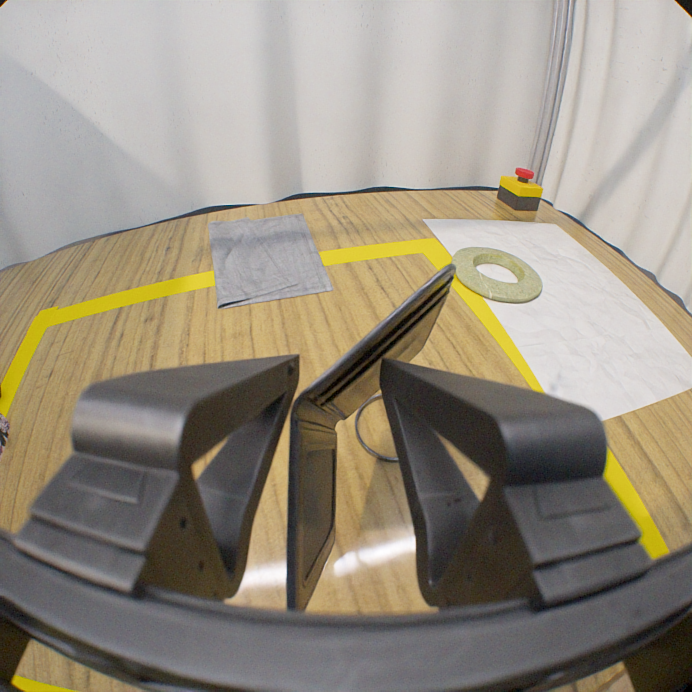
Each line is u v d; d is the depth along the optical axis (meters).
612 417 0.259
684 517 0.178
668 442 0.233
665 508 0.189
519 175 0.578
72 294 0.409
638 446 0.235
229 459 0.079
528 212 0.607
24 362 0.310
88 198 0.499
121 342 0.334
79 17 0.269
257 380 0.071
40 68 0.301
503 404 0.050
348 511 0.216
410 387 0.084
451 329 0.346
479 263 0.439
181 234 0.520
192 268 0.438
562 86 0.500
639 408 0.264
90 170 0.466
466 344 0.330
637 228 0.464
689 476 0.203
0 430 0.228
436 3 0.389
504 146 0.635
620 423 0.254
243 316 0.362
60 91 0.347
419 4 0.394
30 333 0.349
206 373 0.064
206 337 0.338
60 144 0.411
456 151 0.624
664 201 0.389
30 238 0.483
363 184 0.646
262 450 0.082
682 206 0.366
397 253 0.457
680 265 0.394
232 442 0.084
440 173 0.649
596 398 0.276
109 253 0.492
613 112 0.416
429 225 0.527
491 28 0.434
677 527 0.174
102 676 0.118
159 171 0.512
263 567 0.187
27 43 0.256
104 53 0.331
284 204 0.594
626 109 0.387
